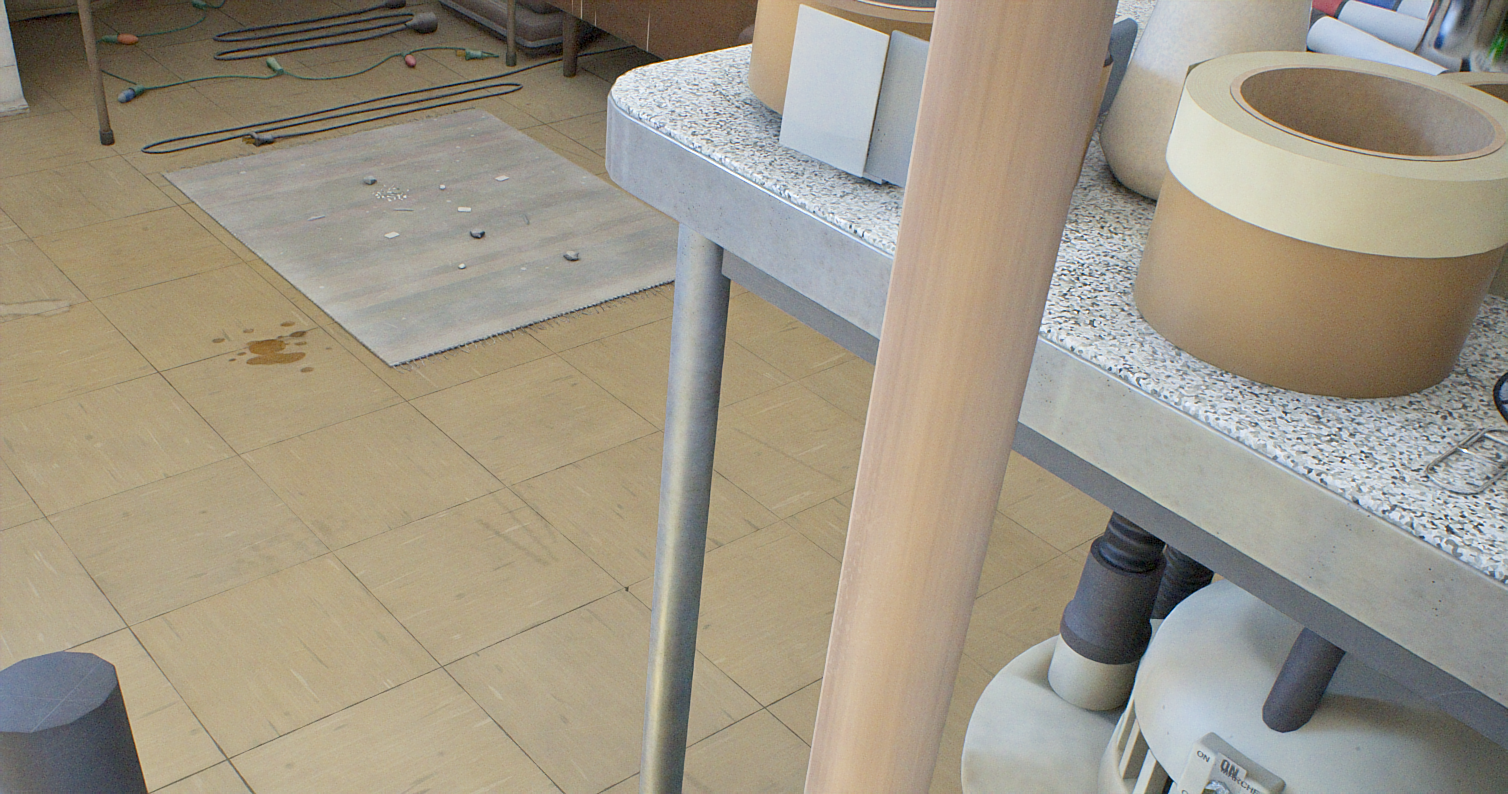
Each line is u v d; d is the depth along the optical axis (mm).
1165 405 461
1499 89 568
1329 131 503
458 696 1436
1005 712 877
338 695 1427
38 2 2875
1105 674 866
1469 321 465
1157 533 529
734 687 1470
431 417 1833
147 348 1925
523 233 2252
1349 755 693
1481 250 438
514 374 1927
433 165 2436
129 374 1871
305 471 1724
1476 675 409
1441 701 463
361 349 1955
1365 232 430
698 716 1434
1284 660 731
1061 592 1625
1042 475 1810
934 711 265
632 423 1849
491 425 1826
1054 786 830
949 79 199
